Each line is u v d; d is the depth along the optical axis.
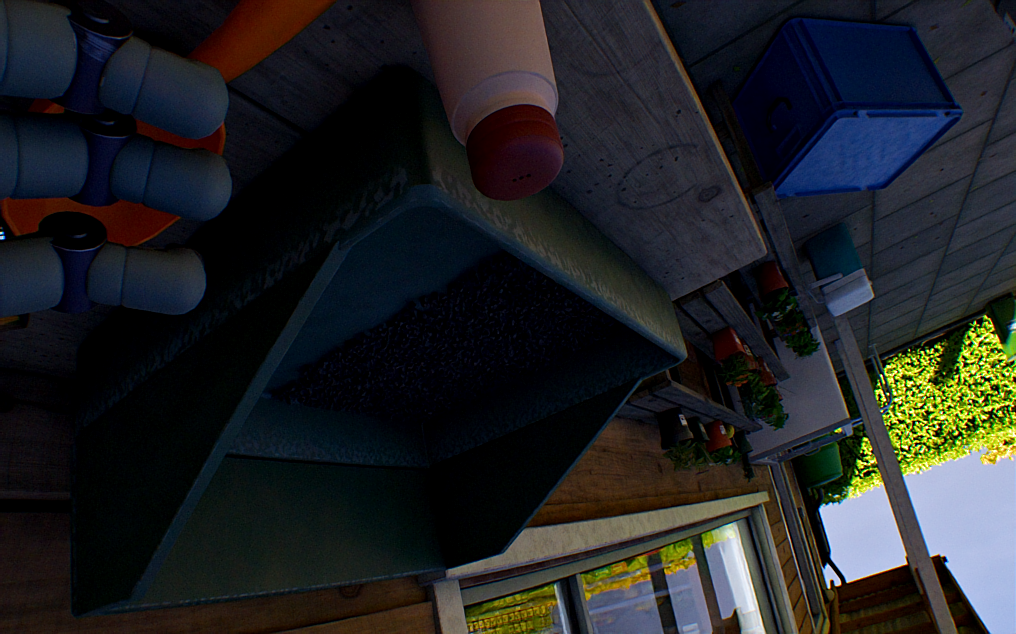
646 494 1.985
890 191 2.967
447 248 0.490
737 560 3.199
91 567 0.414
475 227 0.342
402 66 0.333
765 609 3.440
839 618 5.787
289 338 0.341
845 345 4.371
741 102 1.972
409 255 0.485
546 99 0.250
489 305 0.595
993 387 6.808
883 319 5.509
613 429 1.907
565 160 0.449
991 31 1.964
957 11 1.829
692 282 0.722
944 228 3.698
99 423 0.441
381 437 0.802
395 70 0.328
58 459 0.509
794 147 1.747
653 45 0.364
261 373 0.342
